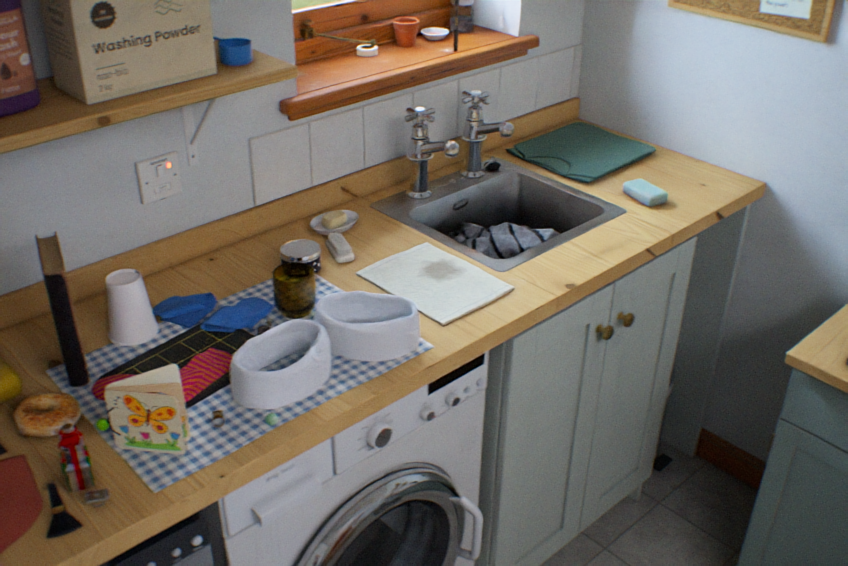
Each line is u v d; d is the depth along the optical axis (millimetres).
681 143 2359
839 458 1841
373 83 1973
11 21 1288
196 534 1368
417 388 1529
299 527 1527
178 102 1430
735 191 2159
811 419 1860
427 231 1951
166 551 1337
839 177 2066
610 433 2169
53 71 1441
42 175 1567
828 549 1947
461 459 1804
